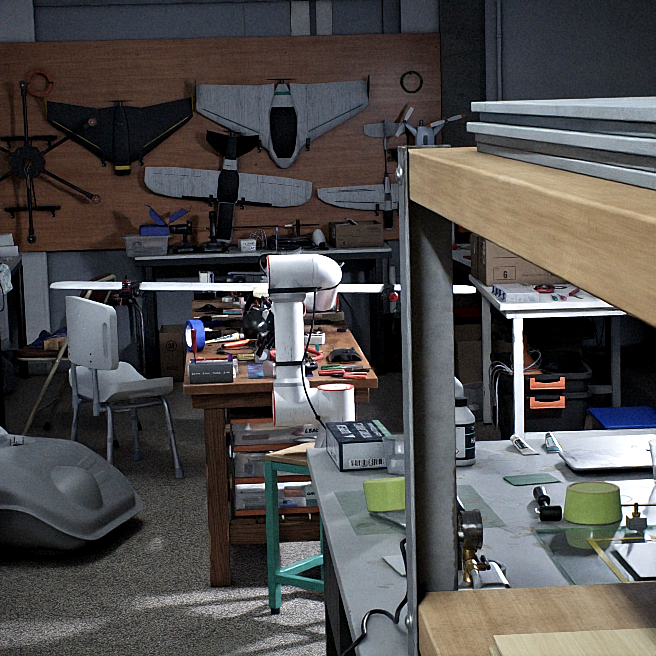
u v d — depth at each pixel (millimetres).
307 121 9974
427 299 1105
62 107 9872
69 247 10037
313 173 10078
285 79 9934
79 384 7388
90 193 9846
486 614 1078
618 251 512
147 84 9937
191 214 10061
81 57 9889
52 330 10198
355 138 10067
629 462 3461
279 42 9957
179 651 5023
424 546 1128
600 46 10134
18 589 5709
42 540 5953
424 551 1128
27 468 6039
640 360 10086
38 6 9910
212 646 5060
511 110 864
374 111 10053
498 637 987
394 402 8941
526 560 2828
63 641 5147
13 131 9921
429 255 1101
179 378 9765
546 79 10138
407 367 1080
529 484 3369
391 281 10238
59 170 9971
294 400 5214
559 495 3272
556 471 3476
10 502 5927
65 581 5787
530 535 2985
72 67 9894
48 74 9847
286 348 5225
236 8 10011
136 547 6197
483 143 981
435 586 1132
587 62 10141
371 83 10028
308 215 10111
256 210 10085
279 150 9942
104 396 7139
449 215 883
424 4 10026
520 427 7155
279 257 5236
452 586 1133
